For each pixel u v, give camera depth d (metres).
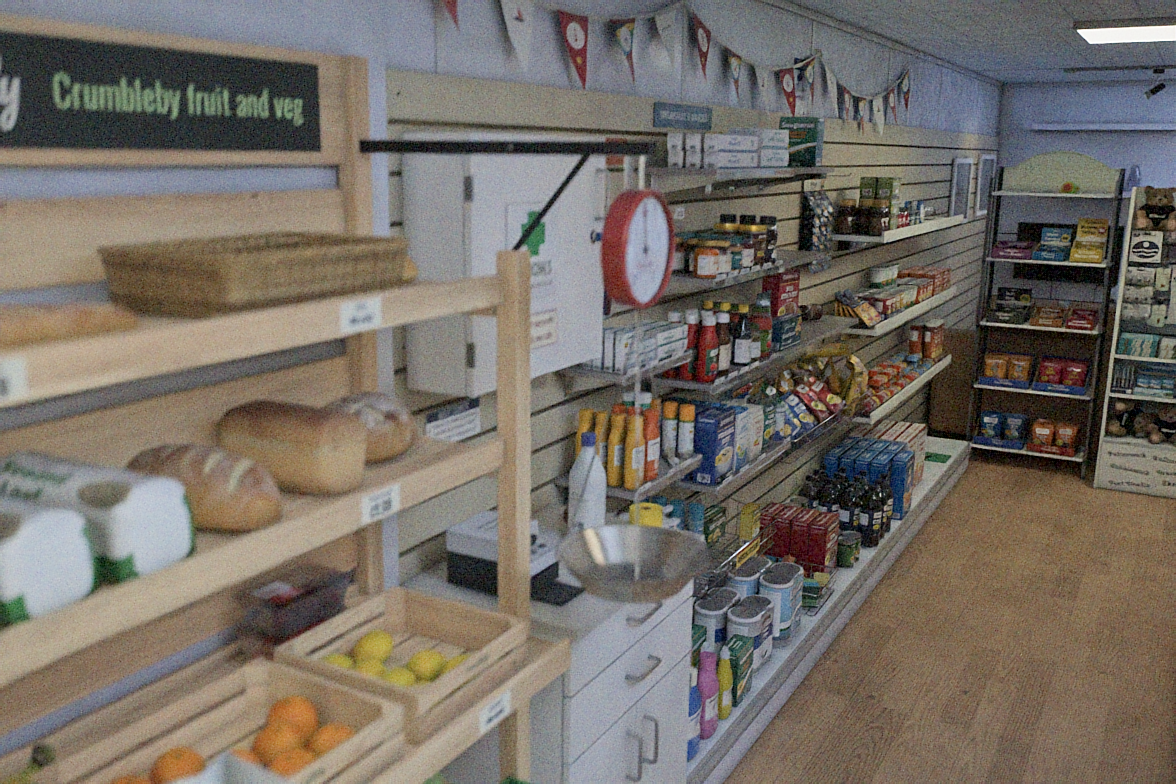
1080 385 6.062
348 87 1.913
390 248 1.638
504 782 1.981
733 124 3.587
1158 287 5.814
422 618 1.921
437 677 1.732
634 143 1.665
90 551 1.202
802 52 4.150
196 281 1.396
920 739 3.344
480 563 2.221
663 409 3.019
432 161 2.088
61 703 1.572
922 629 4.122
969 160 7.094
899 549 4.866
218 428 1.769
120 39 1.516
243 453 1.651
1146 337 5.834
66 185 1.507
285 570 1.946
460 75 2.292
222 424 1.662
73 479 1.291
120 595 1.216
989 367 6.288
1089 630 4.131
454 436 2.393
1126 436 5.927
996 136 8.137
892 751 3.274
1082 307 6.387
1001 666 3.830
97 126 1.500
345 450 1.610
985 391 6.618
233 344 1.317
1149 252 5.787
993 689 3.664
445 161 2.073
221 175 1.743
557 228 2.344
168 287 1.477
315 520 1.483
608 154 1.690
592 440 2.474
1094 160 6.030
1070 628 4.147
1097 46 5.391
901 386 5.248
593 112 2.766
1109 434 5.966
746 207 3.779
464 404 2.412
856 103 4.858
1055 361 6.171
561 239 2.370
